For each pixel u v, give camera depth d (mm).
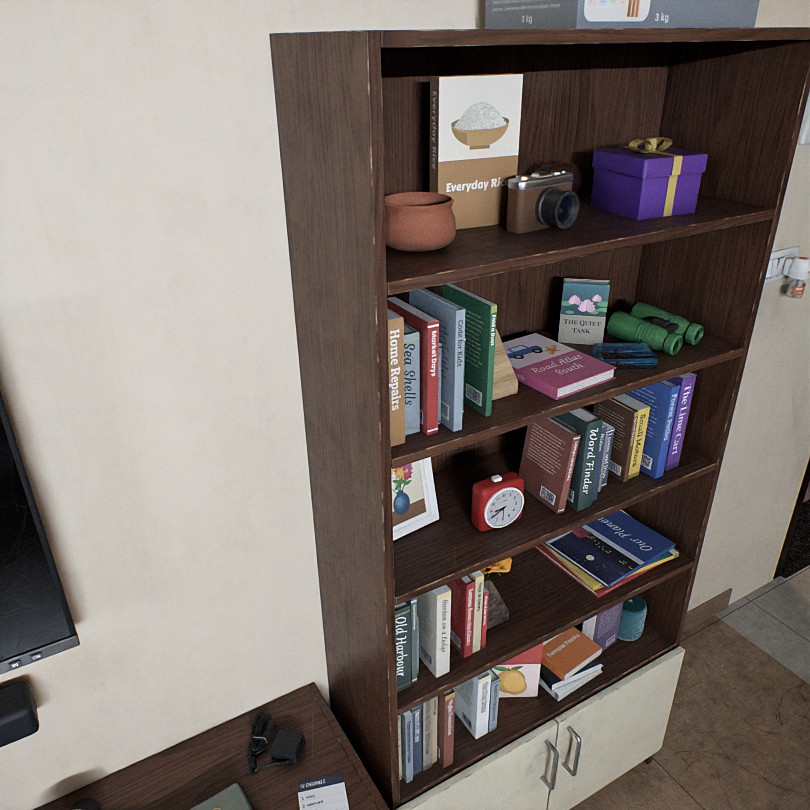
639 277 1590
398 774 1384
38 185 931
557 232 1140
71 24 880
